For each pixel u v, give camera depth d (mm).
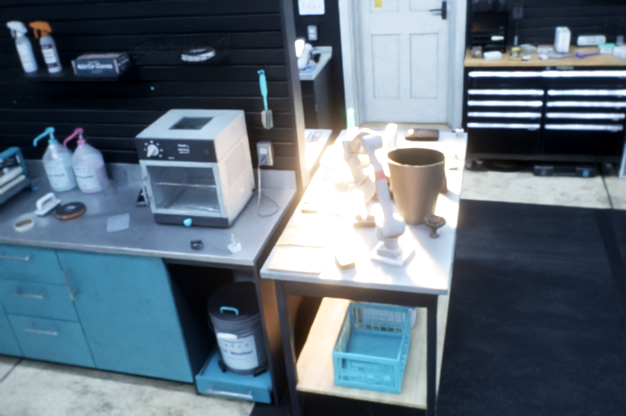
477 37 4571
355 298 2415
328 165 3171
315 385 2748
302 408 2865
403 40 5154
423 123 5469
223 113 2785
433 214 2552
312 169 3284
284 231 2696
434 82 5272
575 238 3978
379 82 5407
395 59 5266
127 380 3194
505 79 4477
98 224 2866
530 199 4484
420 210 2599
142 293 2774
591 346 3107
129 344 2977
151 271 2689
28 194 3230
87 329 3008
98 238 2749
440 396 2905
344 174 3148
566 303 3417
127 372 3089
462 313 3421
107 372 3261
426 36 5100
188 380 2988
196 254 2556
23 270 2922
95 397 3107
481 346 3177
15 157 3192
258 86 2803
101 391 3140
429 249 2469
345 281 2342
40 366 3351
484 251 3939
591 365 2993
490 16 4638
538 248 3915
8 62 3122
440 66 5176
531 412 2774
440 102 5330
